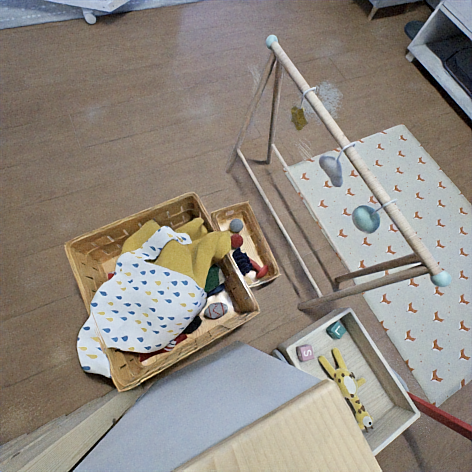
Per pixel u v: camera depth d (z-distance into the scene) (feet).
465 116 4.568
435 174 4.004
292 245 2.762
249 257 3.095
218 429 0.756
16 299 2.717
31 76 3.756
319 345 2.727
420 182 3.907
